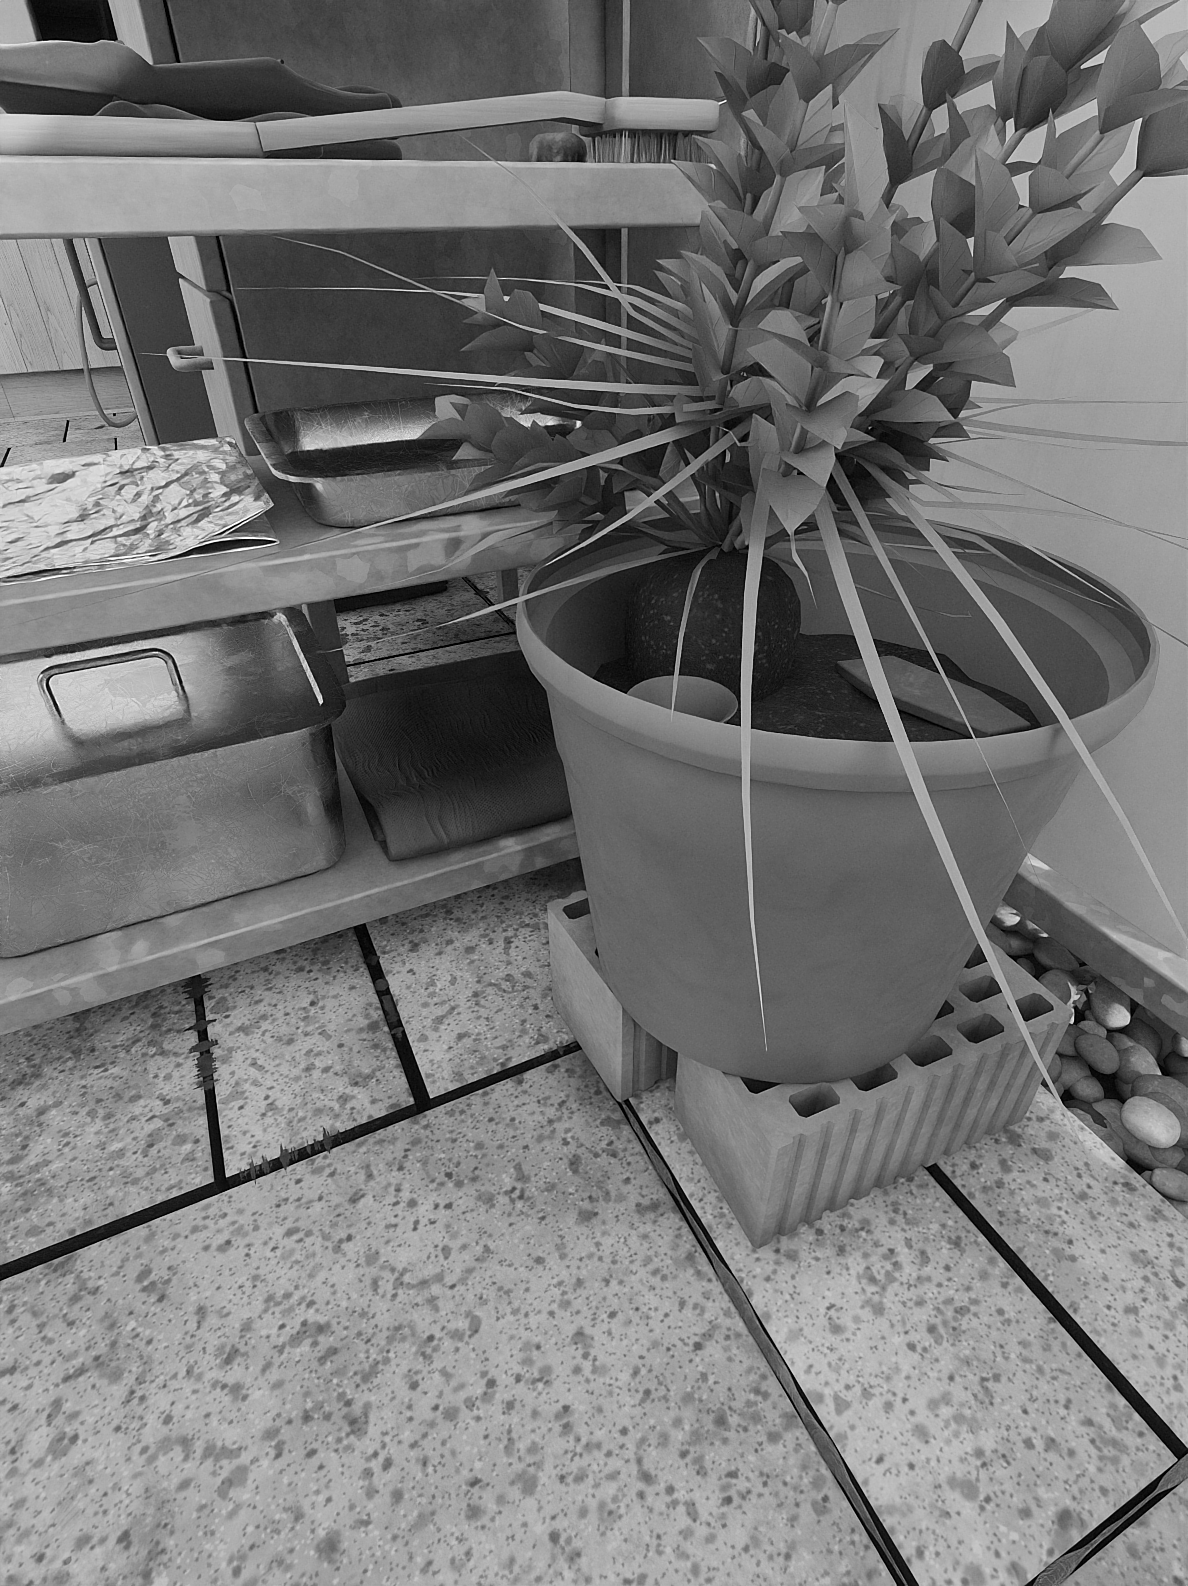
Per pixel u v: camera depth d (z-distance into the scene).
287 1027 0.700
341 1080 0.656
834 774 0.332
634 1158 0.599
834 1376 0.485
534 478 0.345
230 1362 0.494
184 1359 0.495
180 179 0.411
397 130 0.472
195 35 0.654
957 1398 0.475
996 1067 0.554
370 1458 0.455
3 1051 0.682
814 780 0.337
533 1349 0.498
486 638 1.354
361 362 0.820
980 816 0.368
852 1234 0.552
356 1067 0.666
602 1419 0.469
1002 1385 0.480
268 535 0.548
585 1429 0.465
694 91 0.866
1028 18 0.556
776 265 0.351
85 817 0.585
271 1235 0.555
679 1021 0.506
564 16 0.749
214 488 0.588
